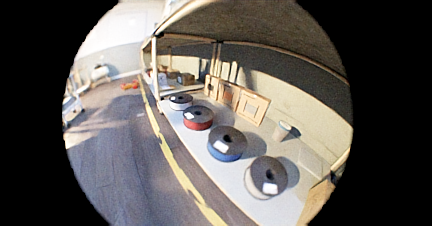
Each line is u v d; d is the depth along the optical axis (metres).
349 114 0.217
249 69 0.837
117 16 1.140
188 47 1.474
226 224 0.294
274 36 0.337
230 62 0.975
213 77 0.883
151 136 0.706
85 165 0.317
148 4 1.479
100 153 0.454
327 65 0.265
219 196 0.422
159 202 0.351
